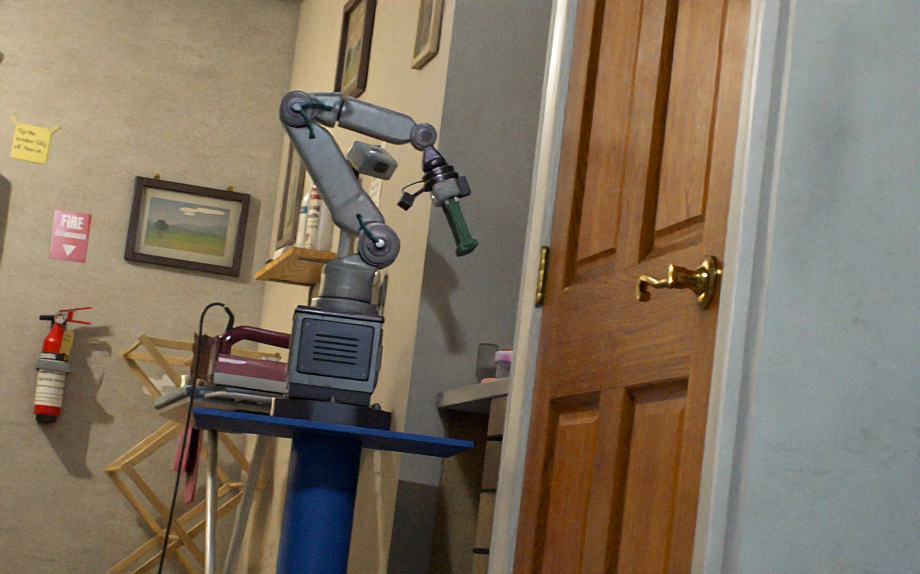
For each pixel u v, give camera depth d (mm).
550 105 3796
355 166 4746
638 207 3255
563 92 3762
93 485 7042
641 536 3051
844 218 2713
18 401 7014
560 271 3633
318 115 4336
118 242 7122
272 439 6561
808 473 2676
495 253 4769
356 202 4320
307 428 4077
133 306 7115
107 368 7082
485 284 4758
